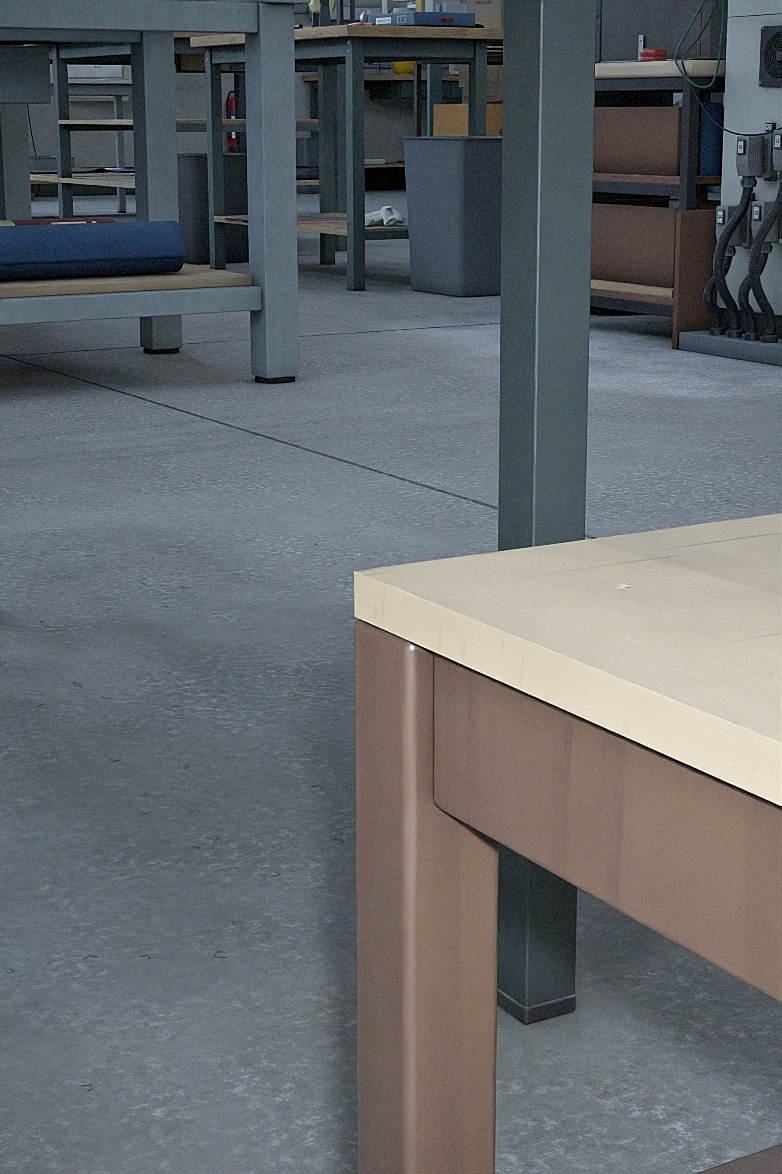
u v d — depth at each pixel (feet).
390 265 24.650
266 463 10.724
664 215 16.161
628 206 16.569
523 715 1.802
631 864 1.682
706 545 2.114
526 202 3.736
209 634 7.206
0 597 7.763
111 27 12.770
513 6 3.694
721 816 1.565
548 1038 4.055
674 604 1.861
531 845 1.818
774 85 14.966
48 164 35.346
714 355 15.436
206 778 5.645
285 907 4.727
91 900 4.771
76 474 10.408
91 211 38.427
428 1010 2.030
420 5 20.983
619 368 14.678
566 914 4.104
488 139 20.022
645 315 18.511
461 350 15.810
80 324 17.818
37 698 6.421
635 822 1.669
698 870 1.600
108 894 4.808
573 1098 3.808
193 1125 3.709
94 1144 3.640
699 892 1.603
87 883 4.874
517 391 3.842
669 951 4.475
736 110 15.427
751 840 1.536
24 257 13.234
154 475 10.374
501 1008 4.192
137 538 8.837
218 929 4.600
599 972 4.366
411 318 18.282
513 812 1.838
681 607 1.850
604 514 9.344
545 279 3.747
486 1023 2.074
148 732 6.063
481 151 20.014
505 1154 3.604
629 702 1.611
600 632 1.761
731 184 15.586
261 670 6.739
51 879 4.900
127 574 8.147
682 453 11.012
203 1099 3.807
